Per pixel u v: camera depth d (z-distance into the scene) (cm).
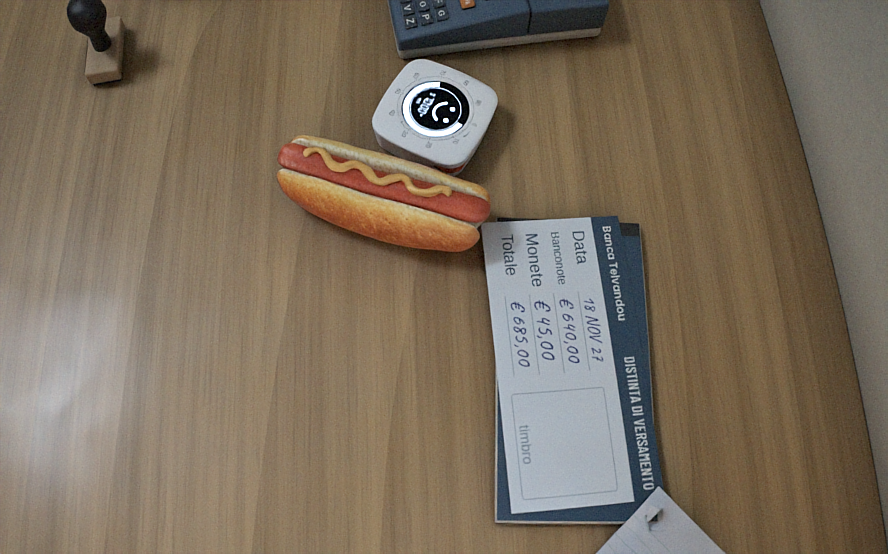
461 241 52.3
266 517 48.8
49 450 49.8
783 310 54.9
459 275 55.2
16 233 55.5
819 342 54.1
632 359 52.2
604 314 53.4
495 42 61.7
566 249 55.1
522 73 61.7
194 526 48.4
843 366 53.5
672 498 49.9
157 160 58.0
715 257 56.3
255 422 51.0
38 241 55.3
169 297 54.0
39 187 57.0
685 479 50.4
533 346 52.4
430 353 53.1
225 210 56.6
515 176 58.2
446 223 51.7
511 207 57.2
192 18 63.1
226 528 48.4
